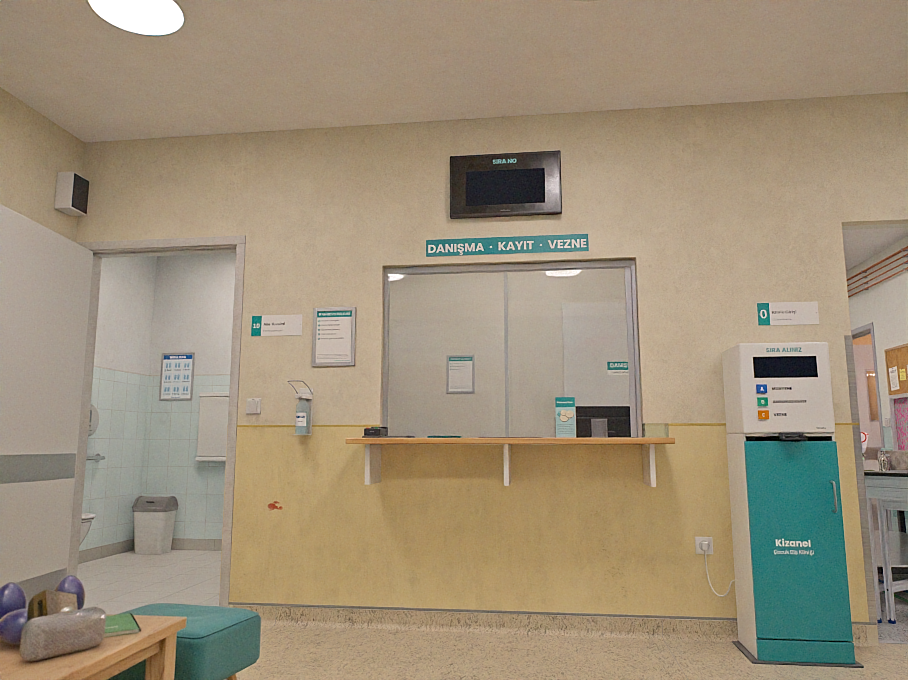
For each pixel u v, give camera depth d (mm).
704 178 3760
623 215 3788
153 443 6537
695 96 3736
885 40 3218
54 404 3784
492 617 3559
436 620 3594
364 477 3758
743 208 3708
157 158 4221
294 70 3477
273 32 3157
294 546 3752
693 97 3746
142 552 6081
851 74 3514
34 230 3616
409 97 3747
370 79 3563
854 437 3462
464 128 3987
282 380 3903
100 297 5942
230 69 3468
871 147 3668
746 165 3741
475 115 3952
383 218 3969
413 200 3962
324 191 4043
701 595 3447
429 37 3195
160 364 6648
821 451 3143
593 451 3620
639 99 3768
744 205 3710
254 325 3971
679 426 3582
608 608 3495
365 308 3902
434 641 3388
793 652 3033
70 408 3935
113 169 4249
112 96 3737
